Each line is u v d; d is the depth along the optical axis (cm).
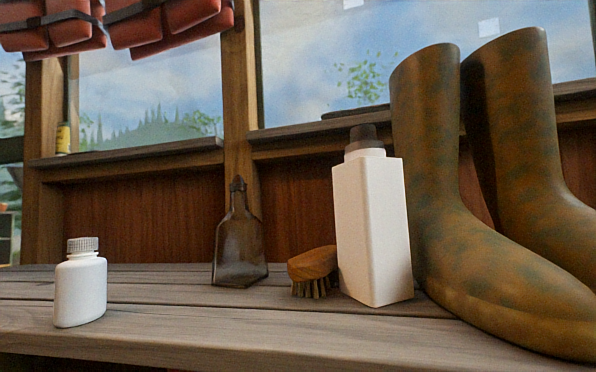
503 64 34.5
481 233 26.2
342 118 55.6
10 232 313.7
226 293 35.0
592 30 54.4
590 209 28.4
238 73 66.9
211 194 74.2
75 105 95.5
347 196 31.0
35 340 25.7
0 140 102.4
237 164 65.2
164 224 77.5
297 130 58.0
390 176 29.8
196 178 75.9
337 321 24.2
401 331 21.6
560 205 29.6
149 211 79.2
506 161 34.9
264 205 69.7
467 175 57.8
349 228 30.7
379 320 23.9
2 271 65.8
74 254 27.9
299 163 67.9
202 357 21.0
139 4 64.6
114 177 79.4
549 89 33.2
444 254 26.0
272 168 69.9
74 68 96.3
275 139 61.5
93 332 24.8
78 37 74.5
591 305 16.7
